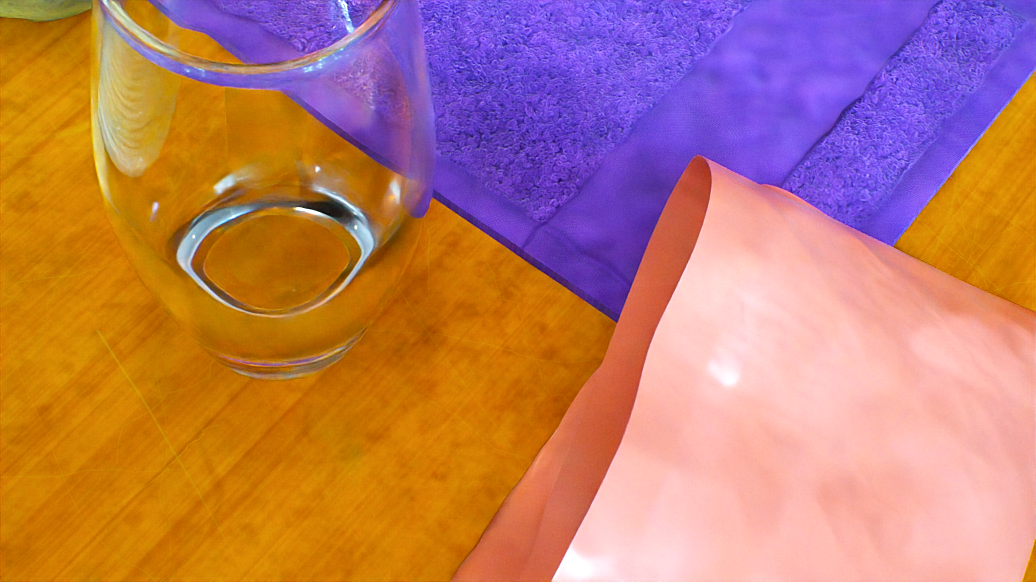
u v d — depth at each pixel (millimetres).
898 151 516
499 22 531
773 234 434
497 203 496
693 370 418
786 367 425
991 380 445
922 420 430
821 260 437
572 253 489
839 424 425
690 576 394
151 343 469
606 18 535
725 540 398
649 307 463
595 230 494
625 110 517
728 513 401
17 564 434
